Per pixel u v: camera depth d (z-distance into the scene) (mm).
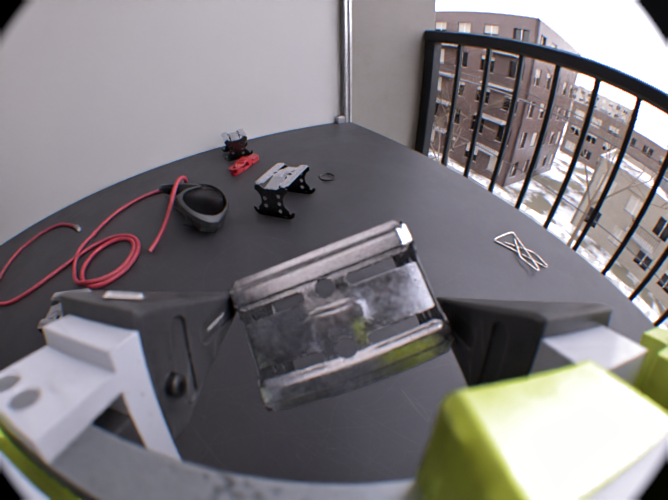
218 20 360
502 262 244
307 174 397
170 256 264
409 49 664
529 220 302
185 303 55
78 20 208
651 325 150
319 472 120
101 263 258
